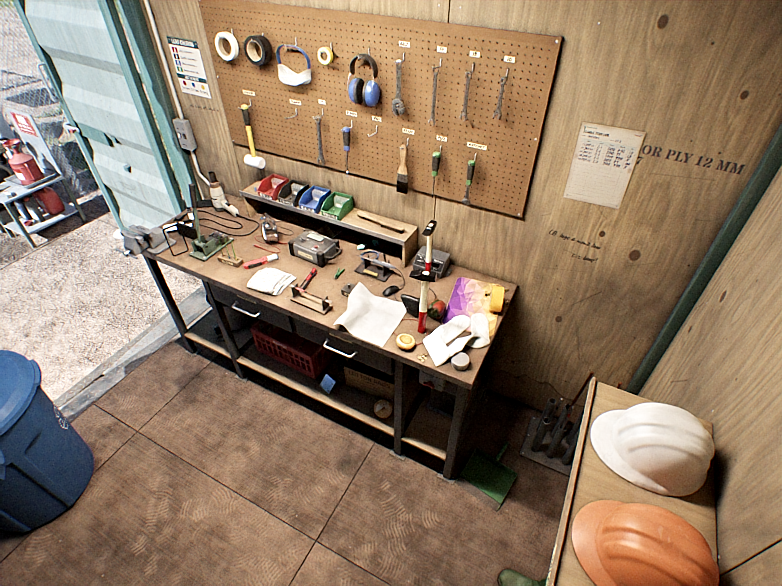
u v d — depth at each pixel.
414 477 2.237
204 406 2.523
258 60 1.846
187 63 2.155
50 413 1.910
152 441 2.348
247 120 2.099
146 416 2.461
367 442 2.379
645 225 1.614
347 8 1.635
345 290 1.939
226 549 1.958
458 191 1.872
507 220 1.870
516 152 1.653
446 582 1.882
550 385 2.354
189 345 2.758
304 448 2.343
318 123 1.934
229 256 2.103
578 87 1.443
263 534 2.011
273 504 2.116
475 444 2.384
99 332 2.940
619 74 1.368
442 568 1.923
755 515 0.841
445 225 2.036
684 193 1.487
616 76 1.375
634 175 1.528
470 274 2.098
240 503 2.115
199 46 2.061
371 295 1.955
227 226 2.351
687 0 1.187
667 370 1.733
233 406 2.529
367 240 2.292
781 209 1.185
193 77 2.193
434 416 2.294
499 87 1.540
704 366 1.367
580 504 1.001
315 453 2.323
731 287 1.362
